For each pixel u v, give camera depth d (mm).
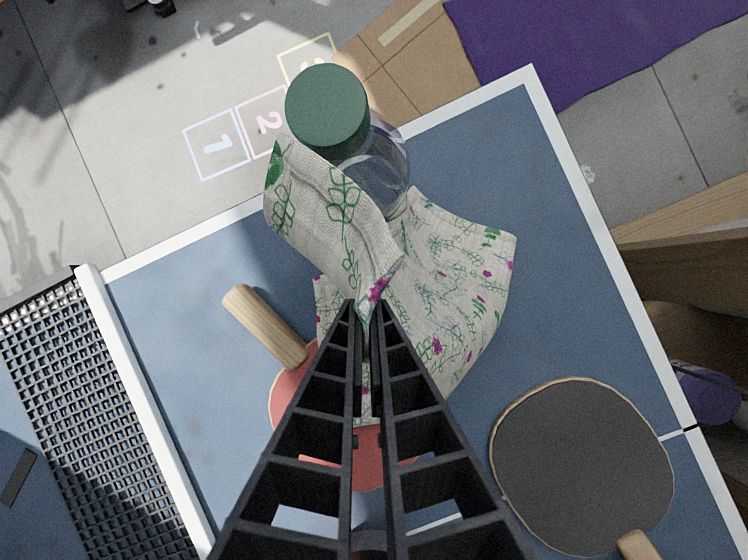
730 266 348
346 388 65
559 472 291
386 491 56
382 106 1059
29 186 1168
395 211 193
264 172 1099
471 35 1024
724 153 987
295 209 106
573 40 1002
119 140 1138
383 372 69
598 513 287
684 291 420
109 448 332
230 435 328
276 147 103
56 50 1151
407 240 236
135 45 1128
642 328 295
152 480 335
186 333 330
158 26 1120
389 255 79
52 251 1165
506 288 274
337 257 98
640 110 1003
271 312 303
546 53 1011
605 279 297
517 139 301
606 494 286
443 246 286
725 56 982
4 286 1182
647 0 990
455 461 53
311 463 51
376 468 308
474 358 207
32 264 1172
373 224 83
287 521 325
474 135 304
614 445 287
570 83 1005
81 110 1147
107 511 340
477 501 52
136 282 333
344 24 1070
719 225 751
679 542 296
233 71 1102
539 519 292
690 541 295
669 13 986
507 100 301
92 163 1147
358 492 319
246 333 325
